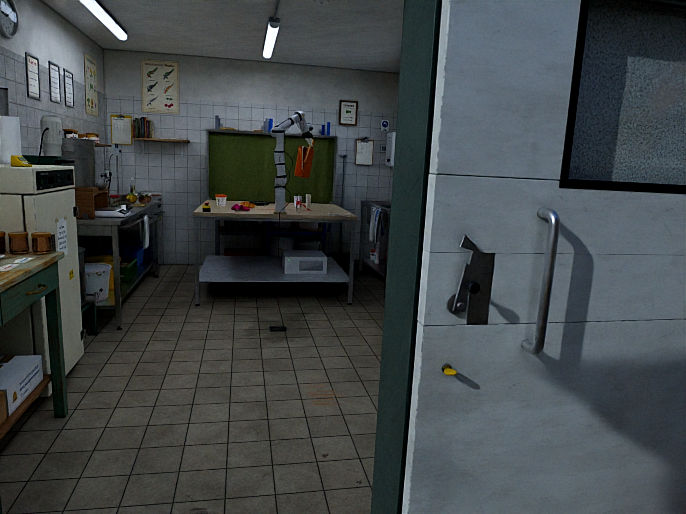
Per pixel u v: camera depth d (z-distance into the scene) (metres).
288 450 2.273
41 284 2.087
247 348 3.483
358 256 6.498
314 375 3.095
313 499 1.946
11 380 2.075
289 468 2.138
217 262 5.214
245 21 4.142
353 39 4.587
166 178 5.830
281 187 4.411
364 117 6.158
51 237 2.410
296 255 4.910
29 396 2.196
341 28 4.229
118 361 3.150
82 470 2.043
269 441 2.339
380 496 1.324
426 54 1.017
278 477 2.073
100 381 2.859
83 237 4.868
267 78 5.838
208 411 2.587
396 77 6.140
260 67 5.798
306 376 3.074
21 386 2.134
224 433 2.387
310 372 3.136
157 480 2.009
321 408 2.681
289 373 3.106
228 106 5.812
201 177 5.908
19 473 1.996
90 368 3.025
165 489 1.957
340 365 3.268
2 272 1.902
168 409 2.585
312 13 3.836
